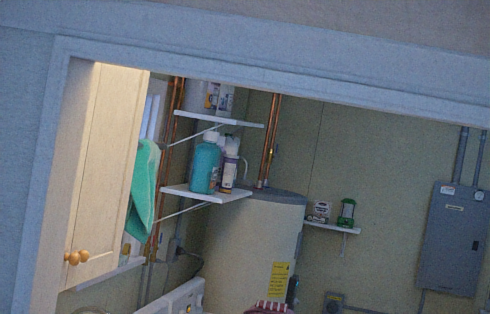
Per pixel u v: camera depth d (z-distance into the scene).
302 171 5.915
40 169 1.662
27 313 1.674
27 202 1.667
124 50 1.630
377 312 5.789
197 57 1.609
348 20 1.345
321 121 5.891
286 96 5.931
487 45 1.326
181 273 5.005
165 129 4.151
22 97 1.684
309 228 5.909
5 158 1.691
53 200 1.704
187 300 4.366
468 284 5.625
